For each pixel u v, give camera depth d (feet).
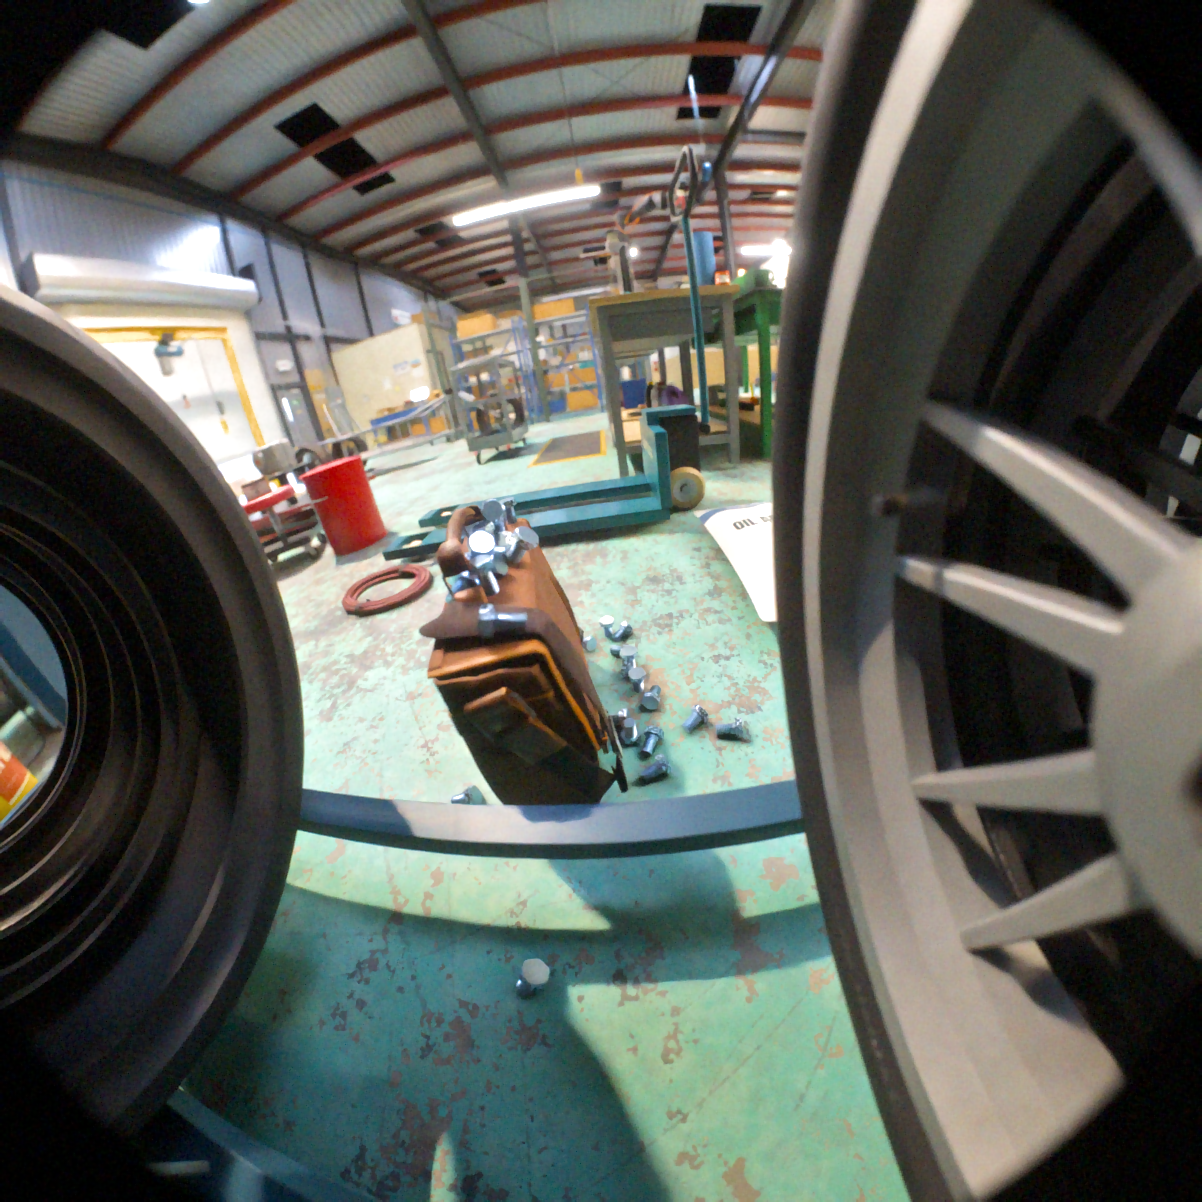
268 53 5.701
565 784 1.324
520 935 1.091
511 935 1.092
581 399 19.394
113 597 0.932
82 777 0.902
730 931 1.002
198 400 13.361
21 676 1.036
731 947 0.954
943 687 0.664
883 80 0.188
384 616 3.426
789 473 0.729
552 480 7.076
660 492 3.908
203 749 0.972
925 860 0.481
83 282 6.172
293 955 0.959
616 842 0.901
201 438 13.775
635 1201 0.341
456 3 6.401
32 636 2.044
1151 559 0.166
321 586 4.433
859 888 0.525
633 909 1.138
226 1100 0.426
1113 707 0.187
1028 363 0.428
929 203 0.267
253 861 0.709
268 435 18.358
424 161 16.267
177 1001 0.357
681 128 16.300
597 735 1.329
